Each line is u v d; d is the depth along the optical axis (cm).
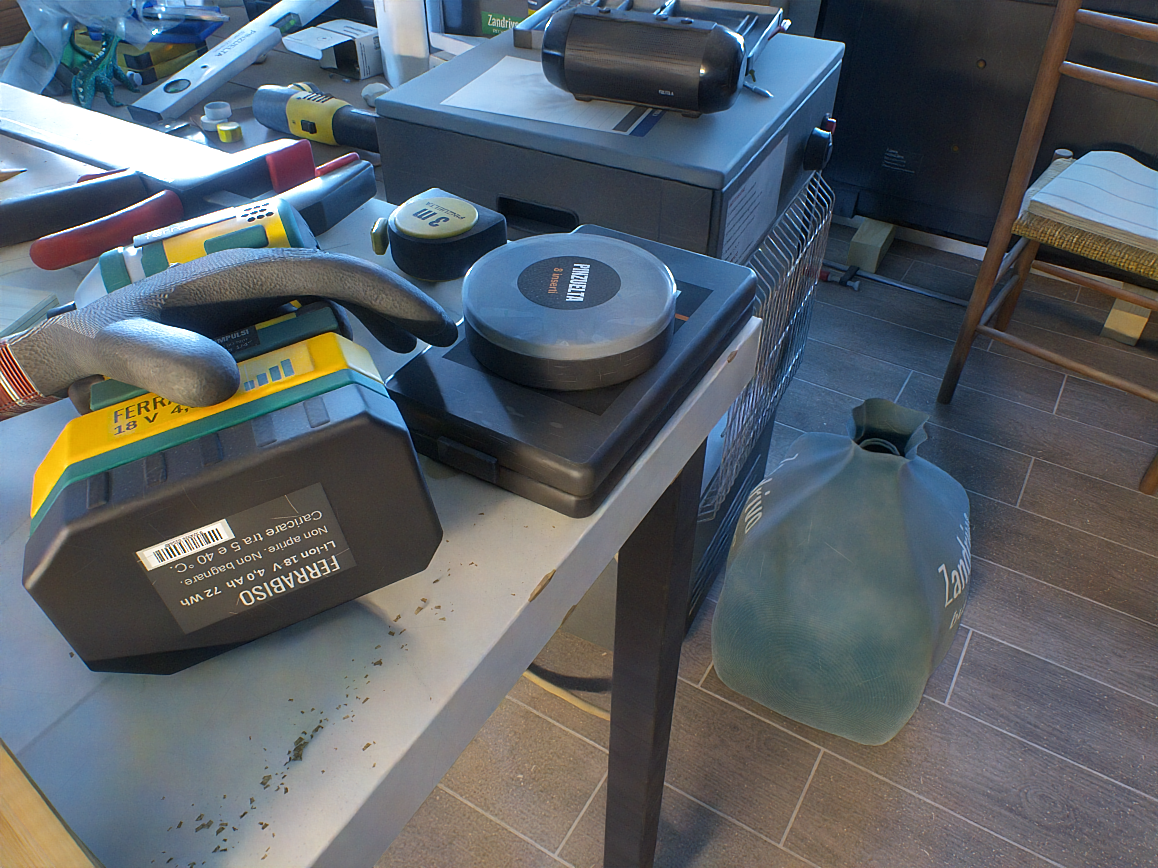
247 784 29.1
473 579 35.7
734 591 127.8
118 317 32.0
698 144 92.2
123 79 141.5
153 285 37.9
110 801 28.6
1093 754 136.0
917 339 220.6
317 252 37.5
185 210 56.9
